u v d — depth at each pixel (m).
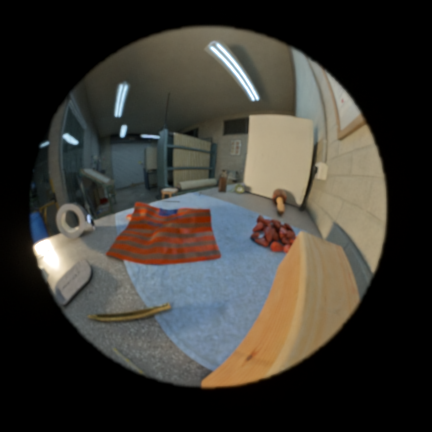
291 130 0.348
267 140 0.470
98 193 1.873
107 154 3.179
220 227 0.261
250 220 0.303
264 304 0.081
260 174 0.573
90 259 0.096
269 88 0.916
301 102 0.446
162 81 0.917
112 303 0.056
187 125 3.747
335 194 0.164
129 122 2.368
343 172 0.115
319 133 0.256
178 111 2.404
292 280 0.058
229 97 1.606
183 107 2.176
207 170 3.367
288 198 0.490
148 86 0.946
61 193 0.382
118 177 4.108
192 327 0.061
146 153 2.013
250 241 0.212
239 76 0.680
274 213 0.369
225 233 0.238
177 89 1.287
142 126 3.097
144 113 2.091
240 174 3.087
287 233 0.197
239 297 0.099
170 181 2.991
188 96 1.623
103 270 0.093
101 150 2.816
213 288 0.114
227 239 0.218
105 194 2.226
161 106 1.931
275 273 0.128
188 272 0.136
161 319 0.063
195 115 2.779
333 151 0.158
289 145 0.393
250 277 0.128
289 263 0.090
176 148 2.206
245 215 0.334
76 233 0.114
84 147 0.988
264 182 0.570
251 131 0.511
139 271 0.119
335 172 0.163
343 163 0.109
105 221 0.220
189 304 0.089
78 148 0.712
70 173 0.576
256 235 0.207
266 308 0.067
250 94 1.078
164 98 1.563
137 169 4.875
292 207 0.460
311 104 0.233
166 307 0.074
